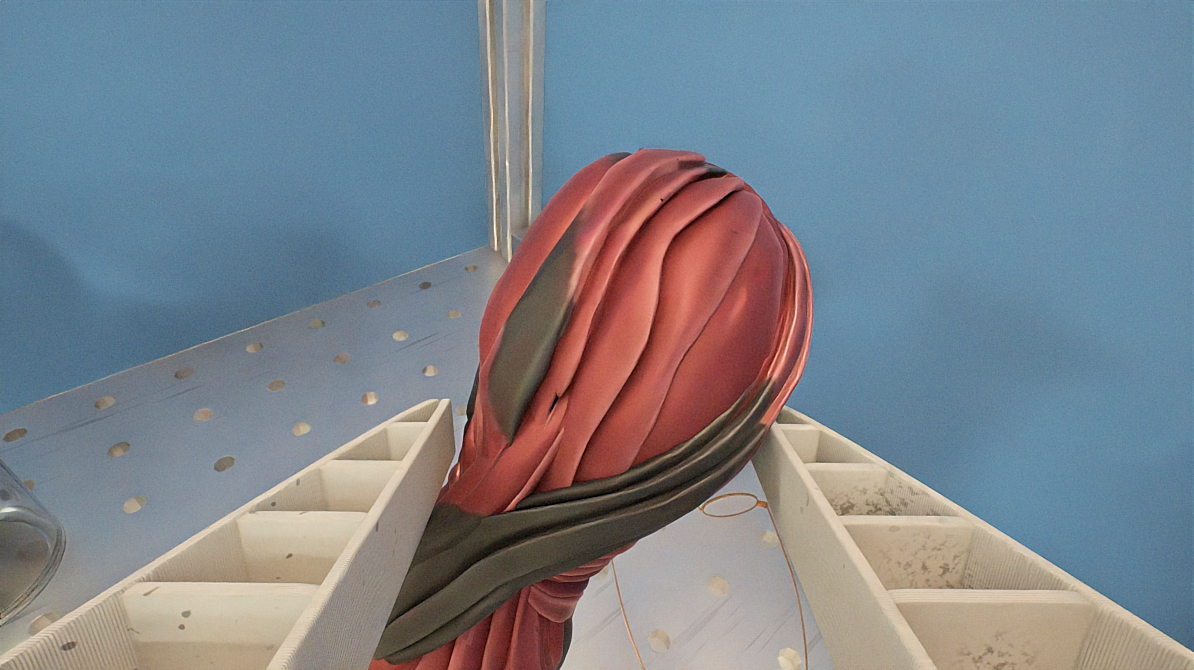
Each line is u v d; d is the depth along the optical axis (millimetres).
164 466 387
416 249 560
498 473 108
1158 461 264
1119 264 249
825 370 389
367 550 84
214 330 474
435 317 522
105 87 350
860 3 288
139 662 76
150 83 362
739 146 374
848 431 393
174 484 377
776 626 338
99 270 399
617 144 462
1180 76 215
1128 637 68
